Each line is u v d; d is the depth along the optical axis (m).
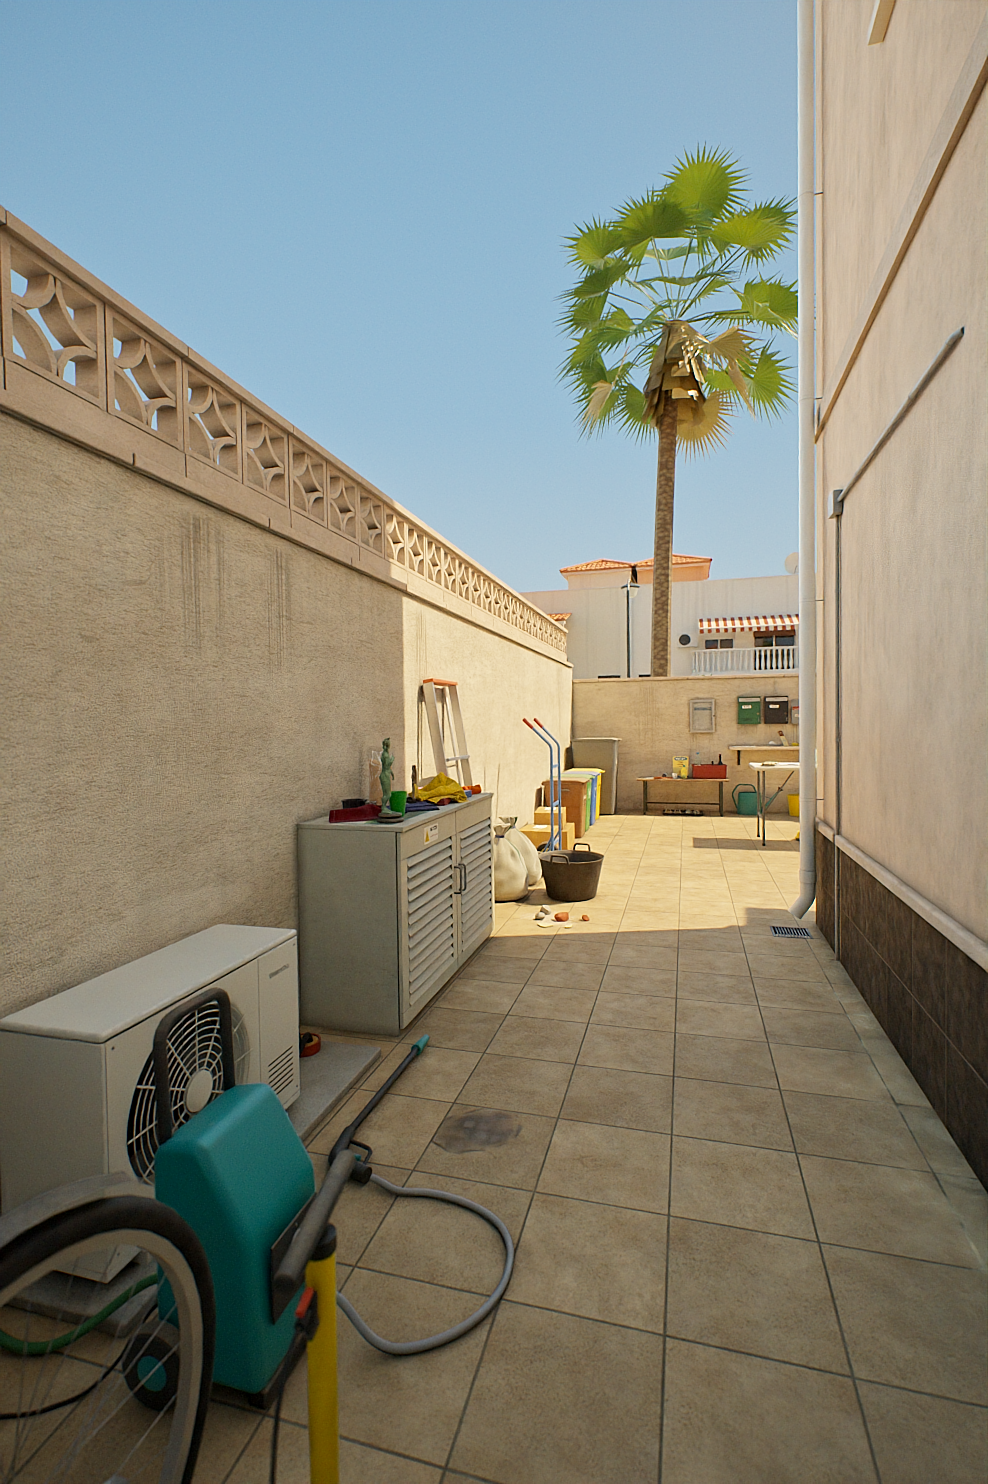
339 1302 1.298
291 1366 1.253
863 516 2.853
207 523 2.188
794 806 8.202
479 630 5.071
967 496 1.803
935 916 1.958
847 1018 2.687
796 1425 1.144
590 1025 2.656
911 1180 1.744
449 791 3.258
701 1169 1.798
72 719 1.701
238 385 2.400
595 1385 1.218
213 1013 1.912
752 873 5.223
